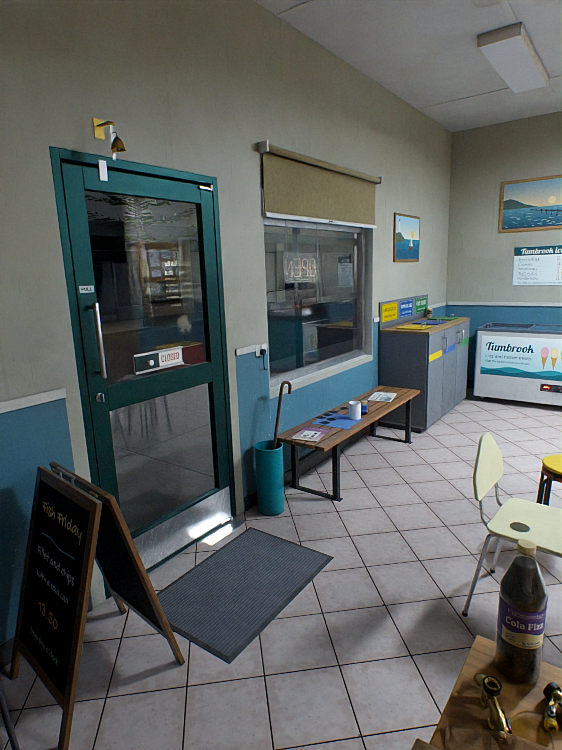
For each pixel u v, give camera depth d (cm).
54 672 168.9
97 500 160.5
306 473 374.2
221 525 301.3
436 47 347.8
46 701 180.5
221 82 264.9
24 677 191.8
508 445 416.6
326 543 277.8
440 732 86.3
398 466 381.2
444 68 385.6
